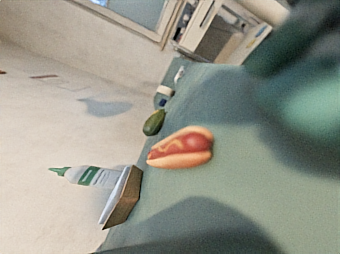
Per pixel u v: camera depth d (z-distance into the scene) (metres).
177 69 0.882
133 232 0.161
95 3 1.078
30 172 0.428
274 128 0.058
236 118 0.087
